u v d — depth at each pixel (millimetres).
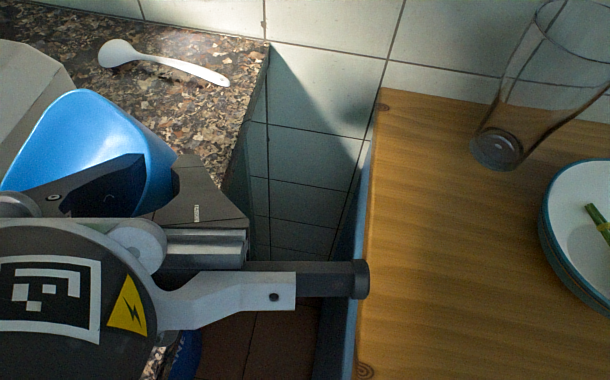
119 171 175
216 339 1123
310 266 124
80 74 415
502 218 400
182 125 386
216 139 379
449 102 489
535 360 326
